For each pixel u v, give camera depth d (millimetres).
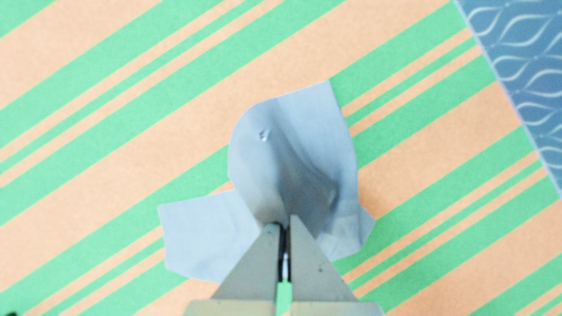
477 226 222
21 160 204
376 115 212
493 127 217
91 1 198
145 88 204
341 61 208
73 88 202
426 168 217
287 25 205
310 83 208
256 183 112
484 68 213
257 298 52
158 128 206
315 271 61
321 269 62
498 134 217
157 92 204
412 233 220
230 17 203
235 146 158
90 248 211
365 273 221
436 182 218
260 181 110
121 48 201
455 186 219
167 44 202
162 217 210
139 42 201
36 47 199
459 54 211
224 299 50
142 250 212
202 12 202
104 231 210
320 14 205
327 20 206
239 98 207
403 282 223
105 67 202
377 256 220
